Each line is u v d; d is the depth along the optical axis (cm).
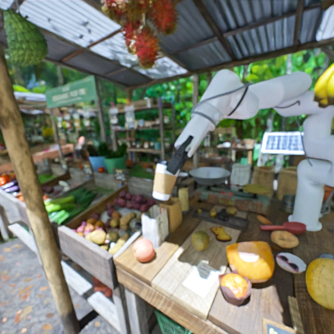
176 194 106.7
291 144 339.5
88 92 177.8
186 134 42.3
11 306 130.2
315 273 43.4
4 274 160.0
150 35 25.8
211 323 44.5
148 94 510.5
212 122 45.8
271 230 76.4
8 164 288.7
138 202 106.9
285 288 49.8
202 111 43.2
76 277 129.6
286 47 207.8
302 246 65.9
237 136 441.3
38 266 167.8
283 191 199.7
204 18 146.5
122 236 83.3
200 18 158.7
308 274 44.9
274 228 74.6
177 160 42.9
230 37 188.9
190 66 264.1
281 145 346.8
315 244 66.5
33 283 149.1
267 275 47.0
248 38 192.1
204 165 238.2
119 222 97.7
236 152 453.0
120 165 151.6
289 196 93.5
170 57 218.9
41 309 126.9
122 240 81.2
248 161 365.8
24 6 144.5
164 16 27.9
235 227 78.0
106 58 220.2
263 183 207.6
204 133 43.7
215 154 252.1
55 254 93.2
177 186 106.9
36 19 159.2
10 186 169.6
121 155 151.3
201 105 43.8
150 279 55.0
